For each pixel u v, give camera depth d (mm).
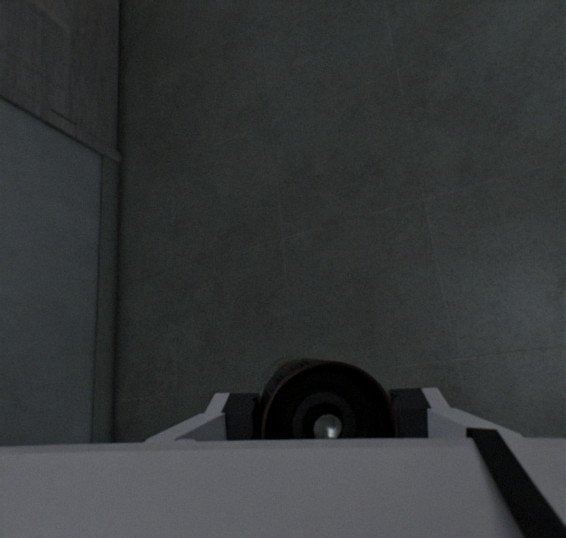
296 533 72
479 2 1216
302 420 130
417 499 77
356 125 1304
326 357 1181
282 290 1290
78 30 1746
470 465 85
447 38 1234
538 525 61
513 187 1064
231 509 78
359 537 70
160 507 80
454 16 1240
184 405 1356
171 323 1455
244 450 96
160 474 90
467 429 101
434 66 1232
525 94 1102
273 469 88
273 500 80
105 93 1799
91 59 1772
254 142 1470
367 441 97
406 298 1119
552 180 1029
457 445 92
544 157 1049
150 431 1393
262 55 1543
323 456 91
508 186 1070
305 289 1256
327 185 1302
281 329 1262
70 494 86
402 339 1100
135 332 1520
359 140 1287
